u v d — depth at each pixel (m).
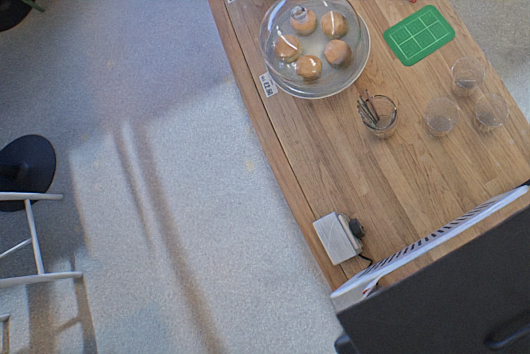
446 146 1.071
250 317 1.619
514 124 1.099
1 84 1.982
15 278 1.338
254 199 1.839
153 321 1.568
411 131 1.084
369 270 0.741
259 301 1.652
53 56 2.068
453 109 1.110
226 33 1.174
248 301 1.648
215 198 1.827
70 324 1.535
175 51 2.115
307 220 0.984
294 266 1.729
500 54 2.172
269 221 1.803
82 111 1.948
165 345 1.531
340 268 0.942
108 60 2.075
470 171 1.048
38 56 2.063
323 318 1.642
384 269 0.631
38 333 1.516
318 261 0.945
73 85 2.004
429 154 1.062
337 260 0.852
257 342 1.575
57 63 2.051
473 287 0.369
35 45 2.091
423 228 0.989
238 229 1.778
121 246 1.691
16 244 1.655
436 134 1.083
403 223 0.992
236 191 1.848
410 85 1.132
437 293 0.366
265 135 1.063
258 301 1.652
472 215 0.721
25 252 1.643
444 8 1.227
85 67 2.051
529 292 0.367
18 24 2.143
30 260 1.631
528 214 0.398
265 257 1.736
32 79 2.004
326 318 1.643
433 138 1.078
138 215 1.760
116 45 2.114
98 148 1.875
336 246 0.864
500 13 2.265
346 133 1.075
